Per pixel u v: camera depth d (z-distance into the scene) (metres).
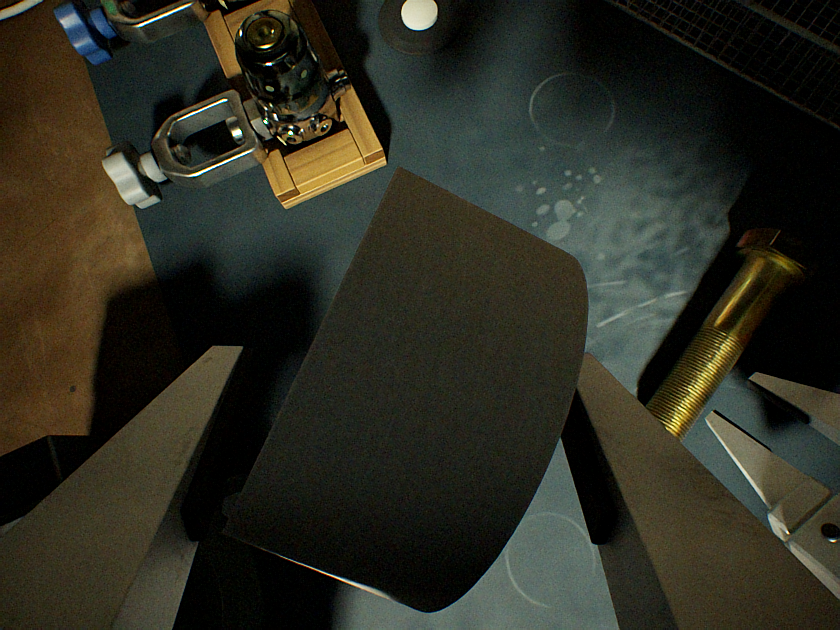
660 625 0.058
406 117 0.377
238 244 0.364
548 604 0.298
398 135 0.375
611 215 0.349
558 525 0.308
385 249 0.075
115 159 0.326
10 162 0.397
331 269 0.355
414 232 0.078
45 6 0.429
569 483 0.312
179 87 0.398
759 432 0.311
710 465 0.309
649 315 0.332
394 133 0.375
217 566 0.298
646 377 0.323
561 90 0.373
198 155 0.383
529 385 0.074
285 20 0.292
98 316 0.363
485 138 0.369
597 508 0.072
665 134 0.360
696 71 0.369
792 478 0.244
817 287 0.328
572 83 0.374
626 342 0.329
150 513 0.064
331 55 0.369
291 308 0.351
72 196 0.386
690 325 0.329
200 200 0.374
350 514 0.074
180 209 0.374
